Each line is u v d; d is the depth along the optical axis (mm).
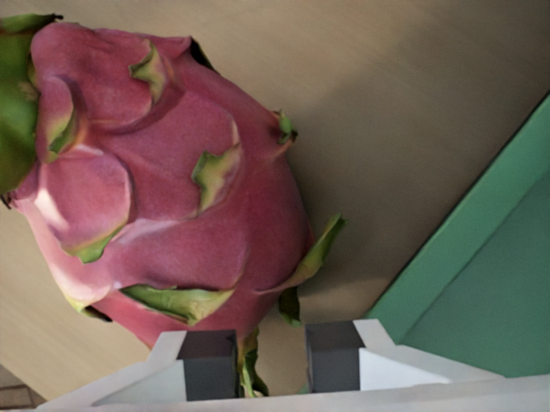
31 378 222
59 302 213
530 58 165
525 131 99
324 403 52
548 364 173
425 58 172
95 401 70
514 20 164
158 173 107
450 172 175
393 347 87
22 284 216
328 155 182
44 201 110
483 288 174
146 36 117
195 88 116
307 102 182
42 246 126
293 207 142
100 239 106
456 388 54
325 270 188
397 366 80
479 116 171
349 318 189
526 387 52
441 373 73
